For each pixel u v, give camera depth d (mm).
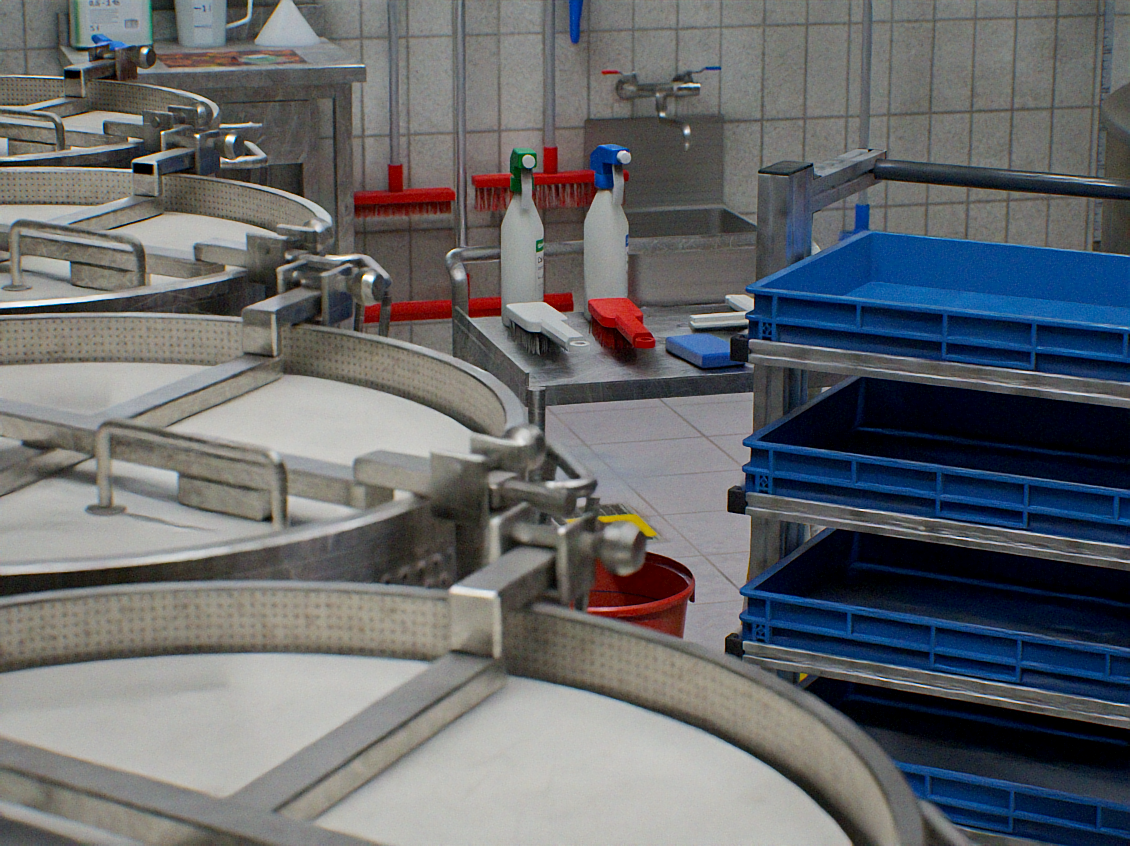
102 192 2803
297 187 7126
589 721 1423
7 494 1814
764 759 1385
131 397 2058
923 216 7609
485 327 4166
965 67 7532
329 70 6498
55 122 2971
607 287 4164
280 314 2098
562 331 3904
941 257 3517
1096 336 3056
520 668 1495
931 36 7483
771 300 3224
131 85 3385
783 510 3265
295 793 1284
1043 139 7647
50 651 1508
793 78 7409
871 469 3216
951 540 3169
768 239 3373
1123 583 3508
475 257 4281
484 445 1682
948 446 3497
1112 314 3388
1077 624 3404
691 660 1421
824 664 3288
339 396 2063
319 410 2023
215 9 6790
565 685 1483
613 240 4145
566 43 7219
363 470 1697
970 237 7663
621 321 3976
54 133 3027
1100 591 3524
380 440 1944
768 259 3379
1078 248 7759
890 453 3465
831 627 3287
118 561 1567
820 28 7393
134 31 6751
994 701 3192
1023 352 3099
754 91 7389
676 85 7249
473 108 7196
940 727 3575
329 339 2114
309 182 7054
